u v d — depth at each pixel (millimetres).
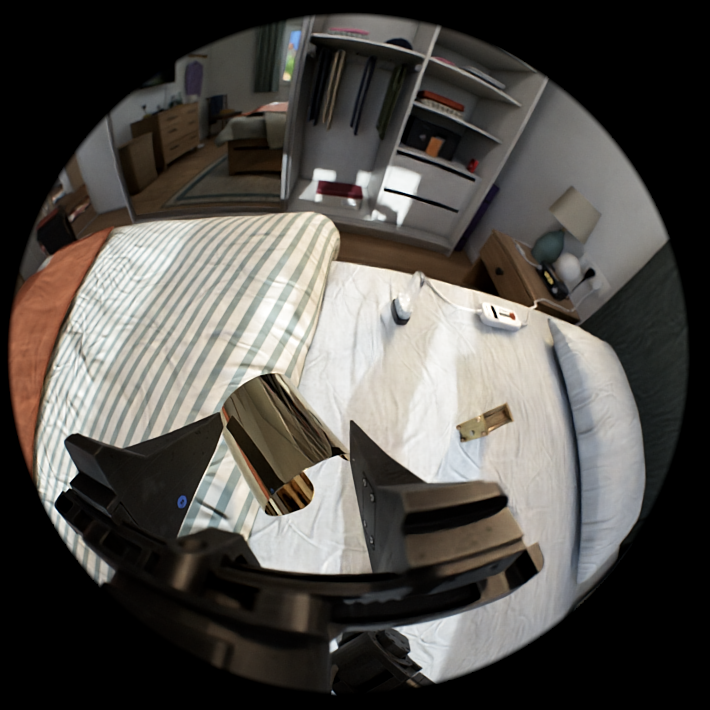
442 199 1237
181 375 230
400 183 1171
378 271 473
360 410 329
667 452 201
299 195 1436
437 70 598
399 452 311
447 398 365
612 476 233
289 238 341
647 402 332
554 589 191
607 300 570
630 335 429
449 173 1068
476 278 1111
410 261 1412
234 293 285
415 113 1066
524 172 924
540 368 448
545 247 746
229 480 171
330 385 338
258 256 312
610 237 495
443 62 456
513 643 128
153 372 225
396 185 1186
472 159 1013
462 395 373
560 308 682
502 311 471
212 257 310
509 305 528
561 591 184
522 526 271
